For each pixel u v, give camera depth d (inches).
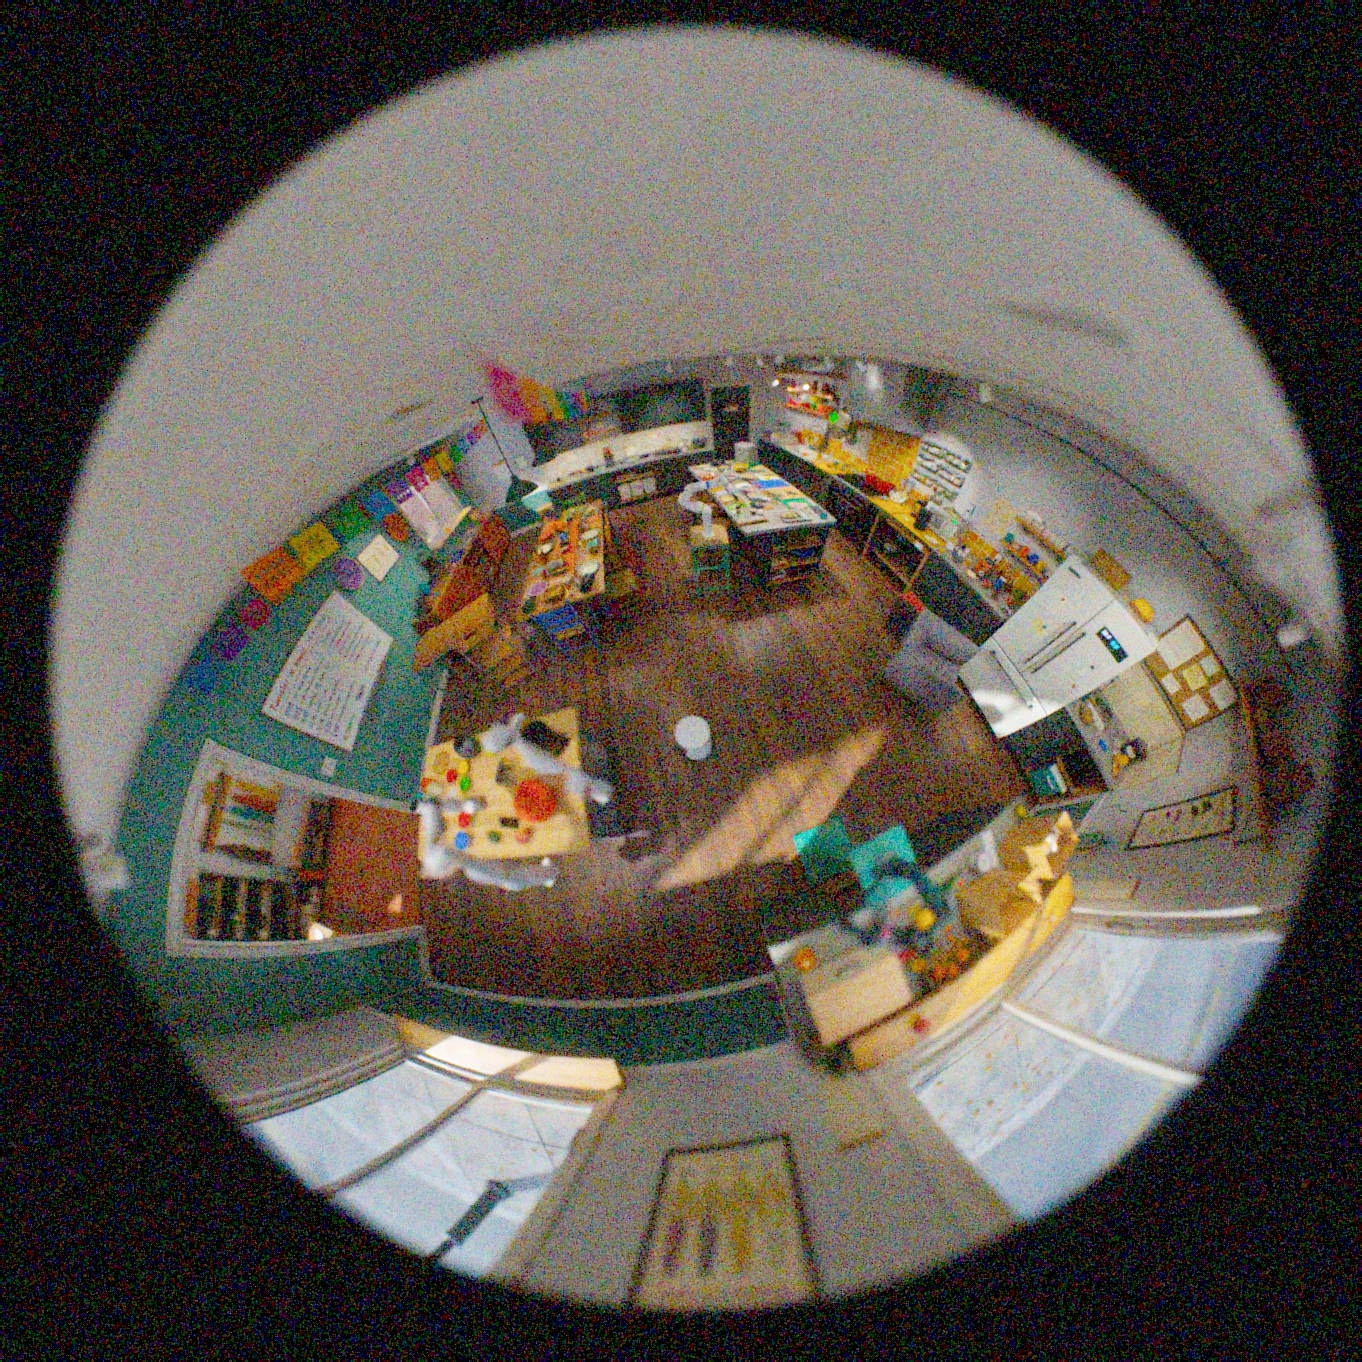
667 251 7.24
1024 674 59.48
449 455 127.97
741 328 35.62
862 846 41.17
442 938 54.51
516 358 25.07
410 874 66.96
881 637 109.05
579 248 5.28
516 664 107.95
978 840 36.47
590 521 131.38
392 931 43.27
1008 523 64.77
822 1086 13.63
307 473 13.12
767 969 52.33
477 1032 26.26
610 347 40.45
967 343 14.81
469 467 142.18
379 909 55.60
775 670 105.68
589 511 135.21
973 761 74.56
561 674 114.78
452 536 139.48
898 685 82.44
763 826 76.49
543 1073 18.05
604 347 38.81
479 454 138.14
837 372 99.83
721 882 68.55
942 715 86.41
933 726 84.85
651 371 130.17
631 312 19.42
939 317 11.22
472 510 163.72
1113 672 29.31
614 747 95.09
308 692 44.50
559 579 104.93
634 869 72.33
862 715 91.69
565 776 57.41
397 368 9.13
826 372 113.25
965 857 35.50
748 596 128.47
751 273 10.92
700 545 105.46
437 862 22.83
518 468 159.42
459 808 36.64
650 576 143.75
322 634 52.08
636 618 127.67
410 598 101.57
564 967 54.18
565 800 54.38
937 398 66.12
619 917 64.01
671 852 74.71
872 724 89.32
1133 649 23.11
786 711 96.25
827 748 87.20
